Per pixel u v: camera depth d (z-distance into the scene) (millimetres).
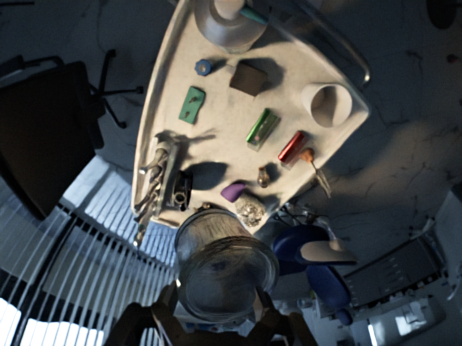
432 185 1488
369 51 673
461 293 1409
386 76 766
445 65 559
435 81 677
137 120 1036
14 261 1559
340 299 1328
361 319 3125
